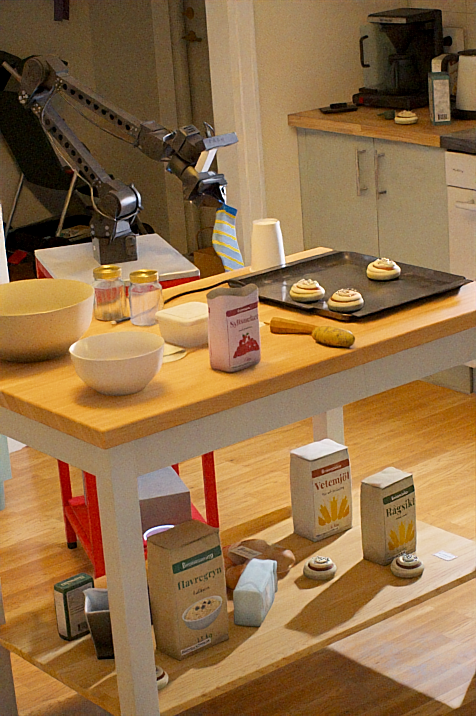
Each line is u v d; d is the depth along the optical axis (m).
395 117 5.710
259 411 3.285
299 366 3.270
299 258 4.060
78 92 4.179
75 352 3.220
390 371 3.490
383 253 5.754
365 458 5.196
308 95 5.958
